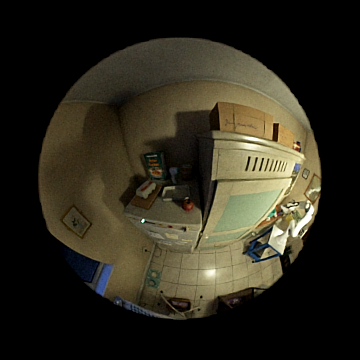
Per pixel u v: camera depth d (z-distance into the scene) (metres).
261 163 0.201
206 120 0.570
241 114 0.221
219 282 0.439
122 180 0.793
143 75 0.218
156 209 0.454
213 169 0.249
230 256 0.852
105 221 0.478
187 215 0.397
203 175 0.469
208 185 0.315
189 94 0.448
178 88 0.420
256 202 0.282
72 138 0.165
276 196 0.238
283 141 0.230
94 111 0.267
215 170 0.249
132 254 0.658
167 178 0.782
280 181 0.182
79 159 0.272
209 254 1.030
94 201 0.409
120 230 0.632
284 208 0.452
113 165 0.656
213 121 0.384
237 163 0.221
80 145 0.257
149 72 0.203
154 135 0.712
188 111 0.548
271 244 0.313
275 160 0.167
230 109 0.227
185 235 0.440
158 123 0.641
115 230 0.564
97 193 0.453
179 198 0.491
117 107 0.509
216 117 0.307
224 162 0.229
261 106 0.300
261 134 0.231
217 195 0.278
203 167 0.455
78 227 0.185
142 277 0.564
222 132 0.147
